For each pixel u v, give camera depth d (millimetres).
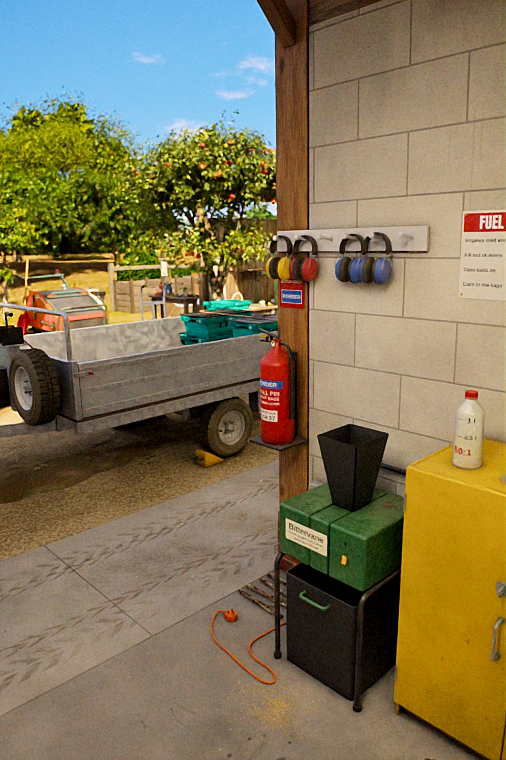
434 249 2081
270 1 2248
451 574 1747
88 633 2504
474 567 1685
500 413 2003
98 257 31569
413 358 2221
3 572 2991
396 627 2227
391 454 2371
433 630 1828
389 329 2279
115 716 2044
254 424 5434
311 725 1991
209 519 3557
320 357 2563
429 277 2115
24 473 4335
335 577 2042
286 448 2598
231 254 8727
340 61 2229
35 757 1869
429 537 1784
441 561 1766
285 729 1977
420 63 1995
